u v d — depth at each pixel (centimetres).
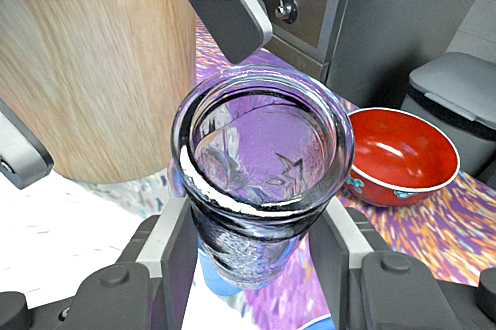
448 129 100.8
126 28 30.3
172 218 8.9
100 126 36.5
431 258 39.6
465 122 95.3
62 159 40.7
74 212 40.6
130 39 31.2
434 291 5.8
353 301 7.1
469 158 100.2
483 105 92.7
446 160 42.8
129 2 29.0
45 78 31.5
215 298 34.7
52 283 34.8
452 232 42.3
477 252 40.6
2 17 27.6
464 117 95.0
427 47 113.1
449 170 41.3
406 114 46.4
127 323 5.3
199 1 12.5
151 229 9.3
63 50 29.6
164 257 7.2
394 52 100.5
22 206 40.8
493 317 5.9
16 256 36.6
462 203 45.5
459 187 47.5
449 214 44.1
